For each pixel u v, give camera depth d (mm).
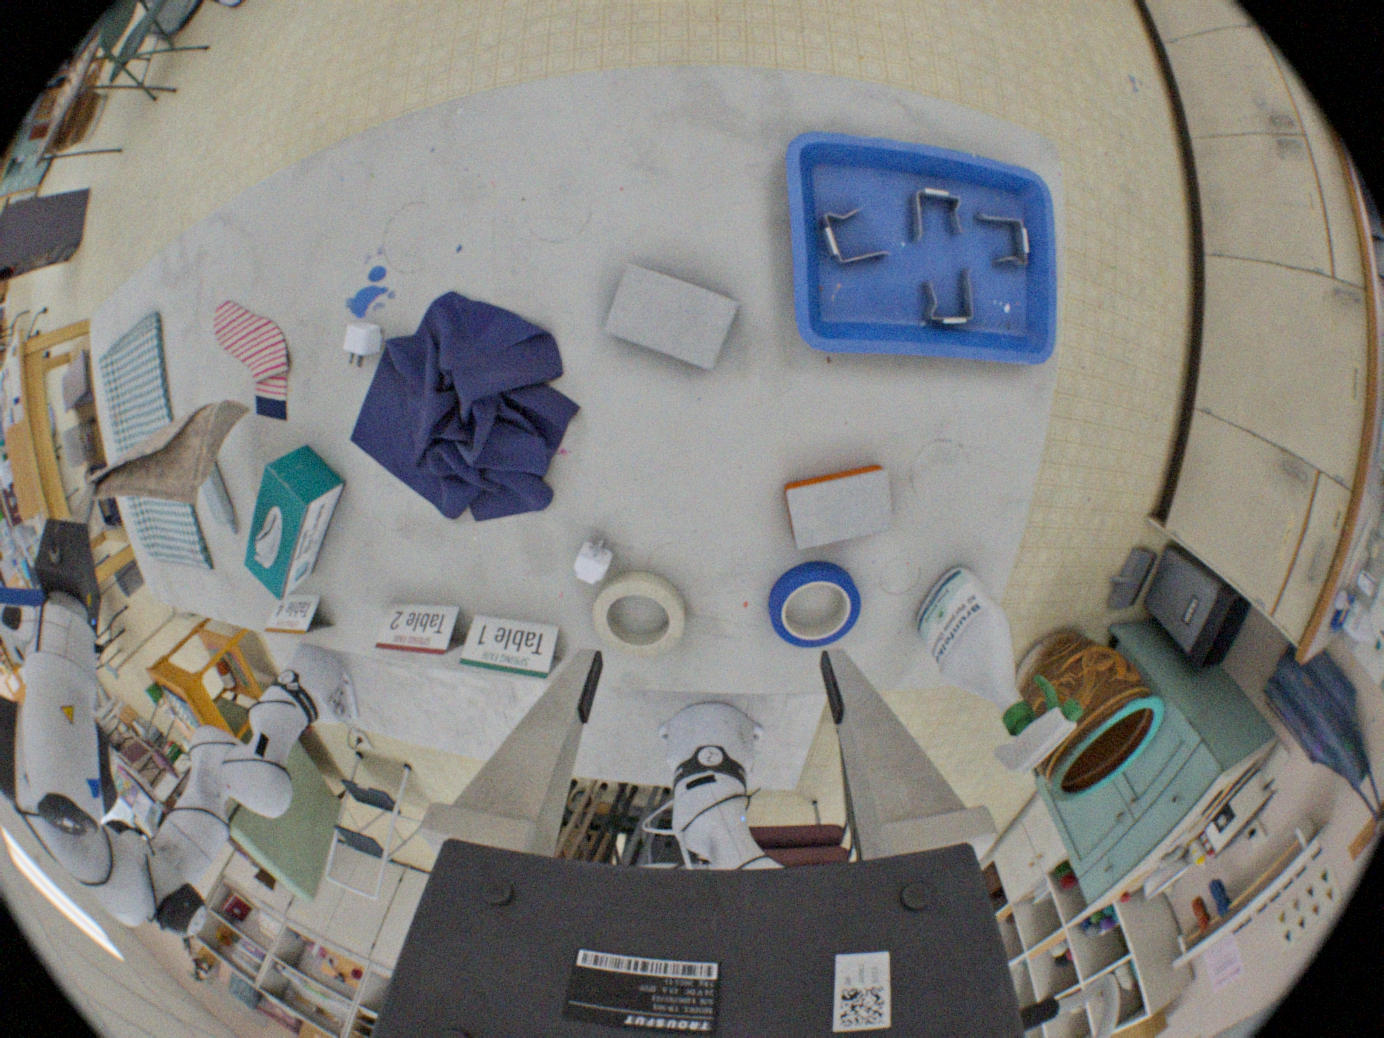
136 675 2387
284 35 606
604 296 440
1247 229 440
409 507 552
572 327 454
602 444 505
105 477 261
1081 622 1419
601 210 402
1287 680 612
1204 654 952
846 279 412
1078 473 1184
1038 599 1385
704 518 534
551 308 446
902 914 64
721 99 343
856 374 456
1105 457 1150
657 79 335
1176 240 777
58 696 114
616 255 421
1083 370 1049
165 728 2728
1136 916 868
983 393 449
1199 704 913
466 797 112
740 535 540
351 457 528
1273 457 575
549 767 125
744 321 443
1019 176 316
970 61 697
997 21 592
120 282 968
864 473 474
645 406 486
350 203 389
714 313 415
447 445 477
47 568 137
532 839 100
